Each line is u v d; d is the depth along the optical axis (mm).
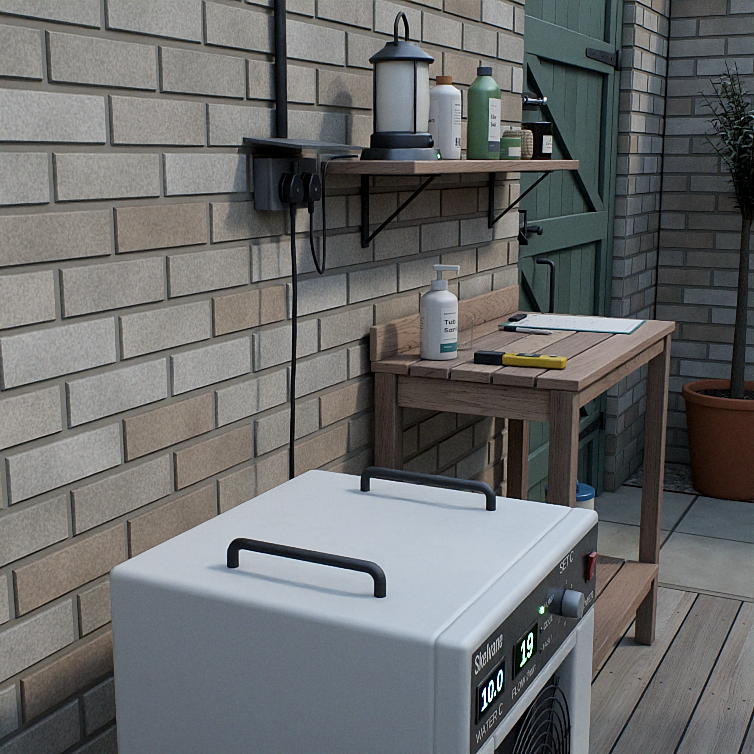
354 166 1958
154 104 1559
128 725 1283
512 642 1179
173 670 1236
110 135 1487
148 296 1584
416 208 2374
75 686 1517
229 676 1200
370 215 2183
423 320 2210
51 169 1395
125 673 1271
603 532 3760
